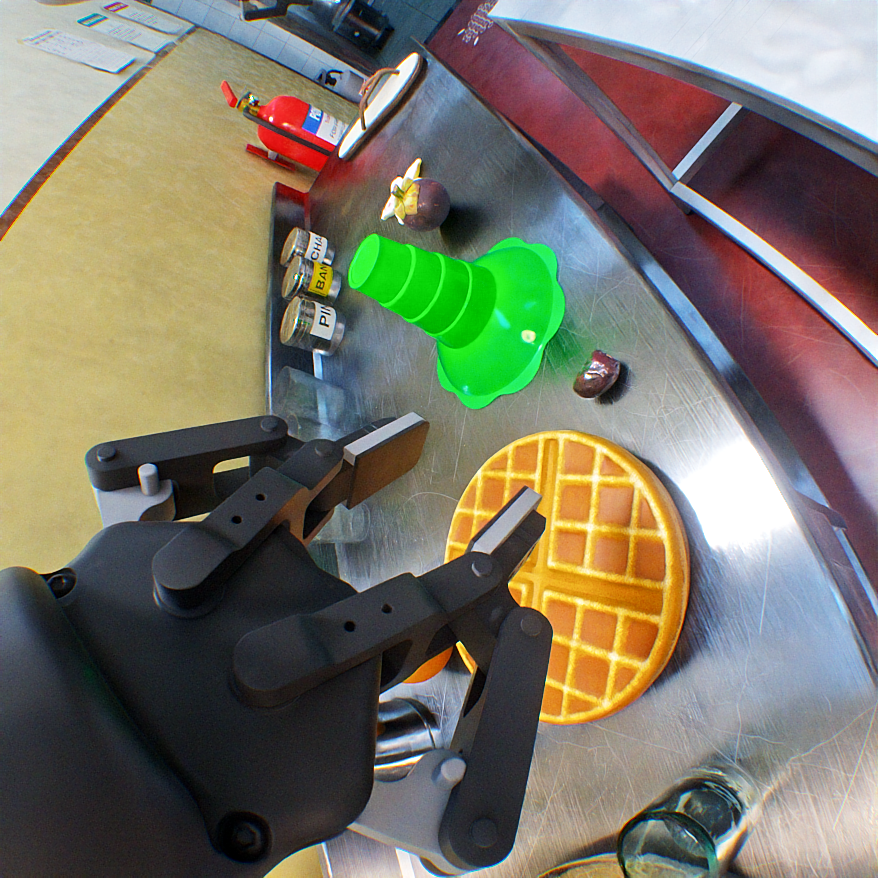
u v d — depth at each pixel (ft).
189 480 0.394
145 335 1.789
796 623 0.605
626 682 0.685
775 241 3.145
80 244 1.780
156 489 0.361
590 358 0.956
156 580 0.255
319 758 0.225
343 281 2.252
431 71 2.082
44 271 1.576
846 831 0.430
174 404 1.713
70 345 1.513
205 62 3.982
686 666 0.727
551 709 0.780
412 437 0.528
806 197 2.954
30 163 1.779
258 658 0.238
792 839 0.487
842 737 0.495
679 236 3.855
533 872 0.816
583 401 1.032
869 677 0.494
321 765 0.222
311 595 0.314
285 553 0.336
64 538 1.165
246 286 2.395
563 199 1.195
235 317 2.210
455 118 1.760
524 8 1.970
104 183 2.087
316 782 0.213
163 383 1.728
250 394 2.003
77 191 1.923
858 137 0.790
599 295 1.049
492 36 7.215
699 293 3.633
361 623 0.287
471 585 0.359
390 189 2.079
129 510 0.339
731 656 0.672
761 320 3.180
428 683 1.226
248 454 0.422
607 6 1.498
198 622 0.268
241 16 1.459
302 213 3.058
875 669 0.496
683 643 0.744
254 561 0.321
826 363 2.751
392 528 1.503
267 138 3.166
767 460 0.706
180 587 0.256
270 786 0.203
